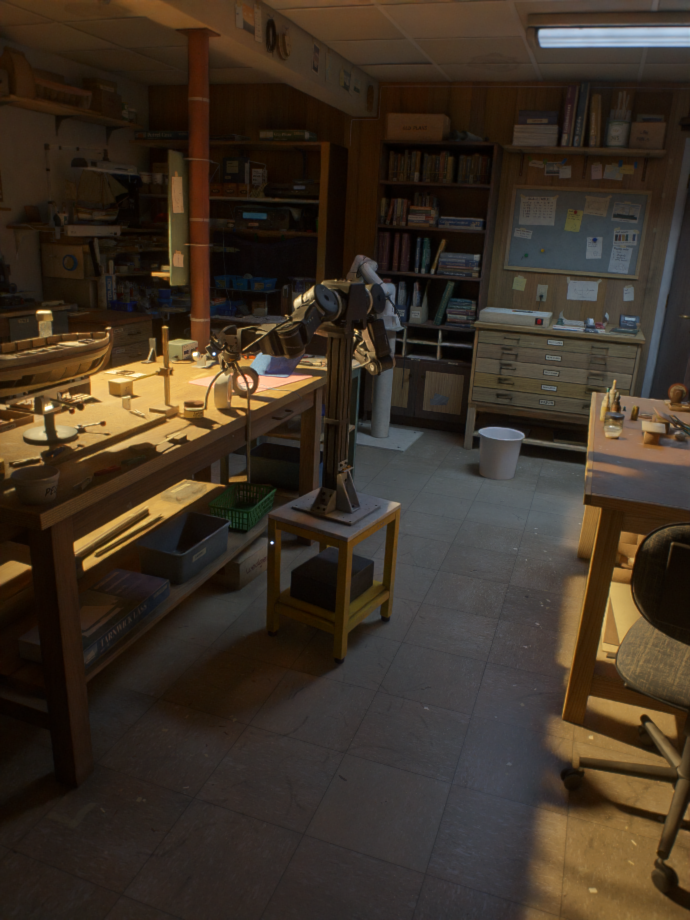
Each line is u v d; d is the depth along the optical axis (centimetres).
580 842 170.9
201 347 333.4
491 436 438.5
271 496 299.5
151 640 244.3
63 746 175.5
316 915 149.0
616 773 182.8
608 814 179.8
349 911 150.3
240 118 533.0
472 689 227.7
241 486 346.2
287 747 197.8
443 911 151.4
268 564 242.3
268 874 158.1
